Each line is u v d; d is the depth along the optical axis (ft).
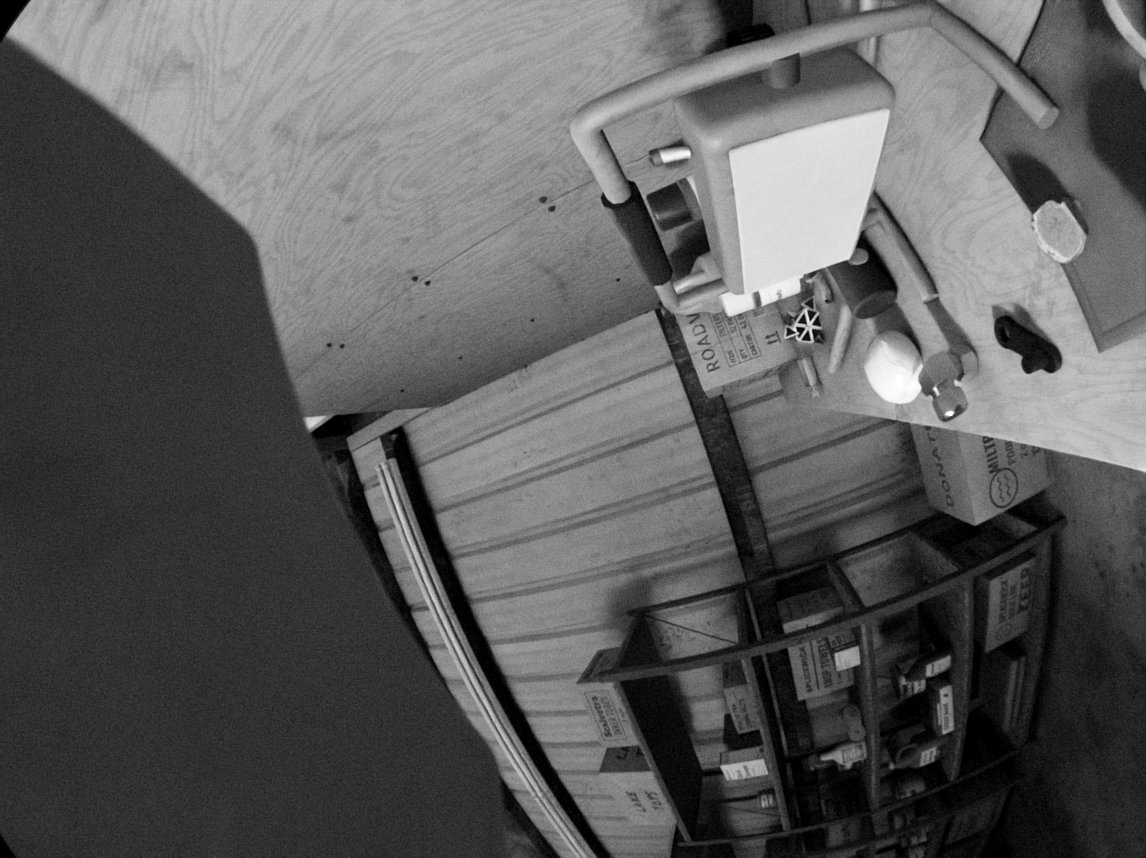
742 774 4.294
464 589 7.744
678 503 6.299
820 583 5.741
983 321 0.718
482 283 2.839
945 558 3.501
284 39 0.563
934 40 0.377
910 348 1.101
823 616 4.391
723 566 6.189
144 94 0.377
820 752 5.189
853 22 0.360
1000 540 3.473
